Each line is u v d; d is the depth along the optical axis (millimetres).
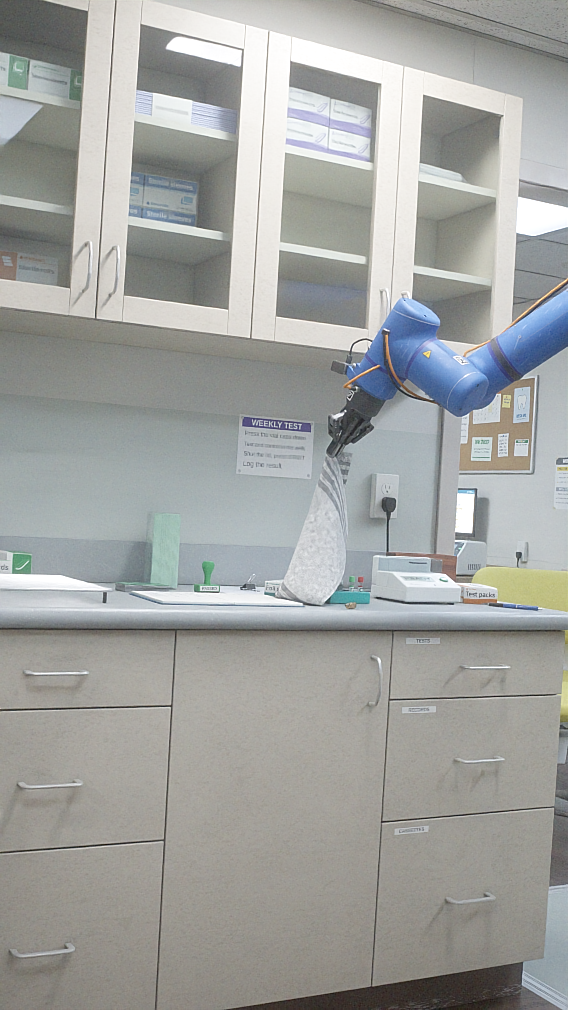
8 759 2048
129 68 2381
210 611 2195
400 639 2411
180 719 2194
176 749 2192
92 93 2348
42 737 2074
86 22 2344
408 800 2433
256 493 2913
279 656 2285
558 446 6726
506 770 2547
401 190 2687
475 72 3177
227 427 2871
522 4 2968
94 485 2722
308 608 2343
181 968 2209
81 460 2706
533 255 5815
